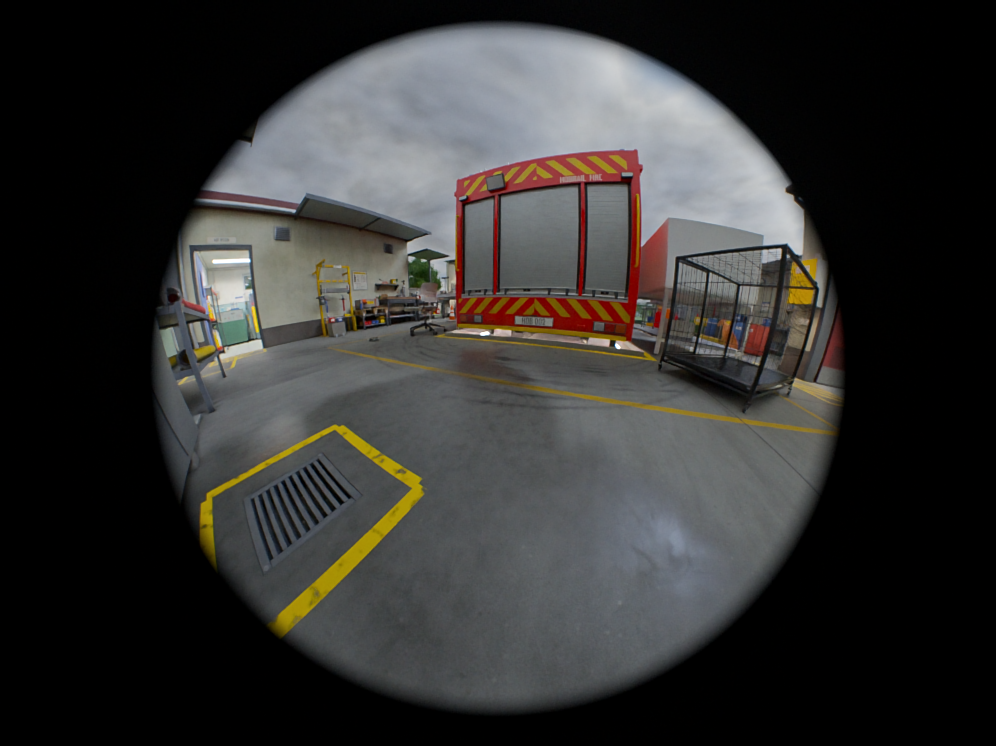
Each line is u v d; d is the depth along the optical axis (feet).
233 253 8.067
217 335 7.690
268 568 0.503
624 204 5.103
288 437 1.755
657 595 0.562
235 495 0.818
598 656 0.364
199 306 2.009
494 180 6.271
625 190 4.879
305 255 9.574
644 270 7.824
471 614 0.618
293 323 9.992
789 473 0.856
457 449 1.969
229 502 0.733
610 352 6.559
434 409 2.756
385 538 0.987
